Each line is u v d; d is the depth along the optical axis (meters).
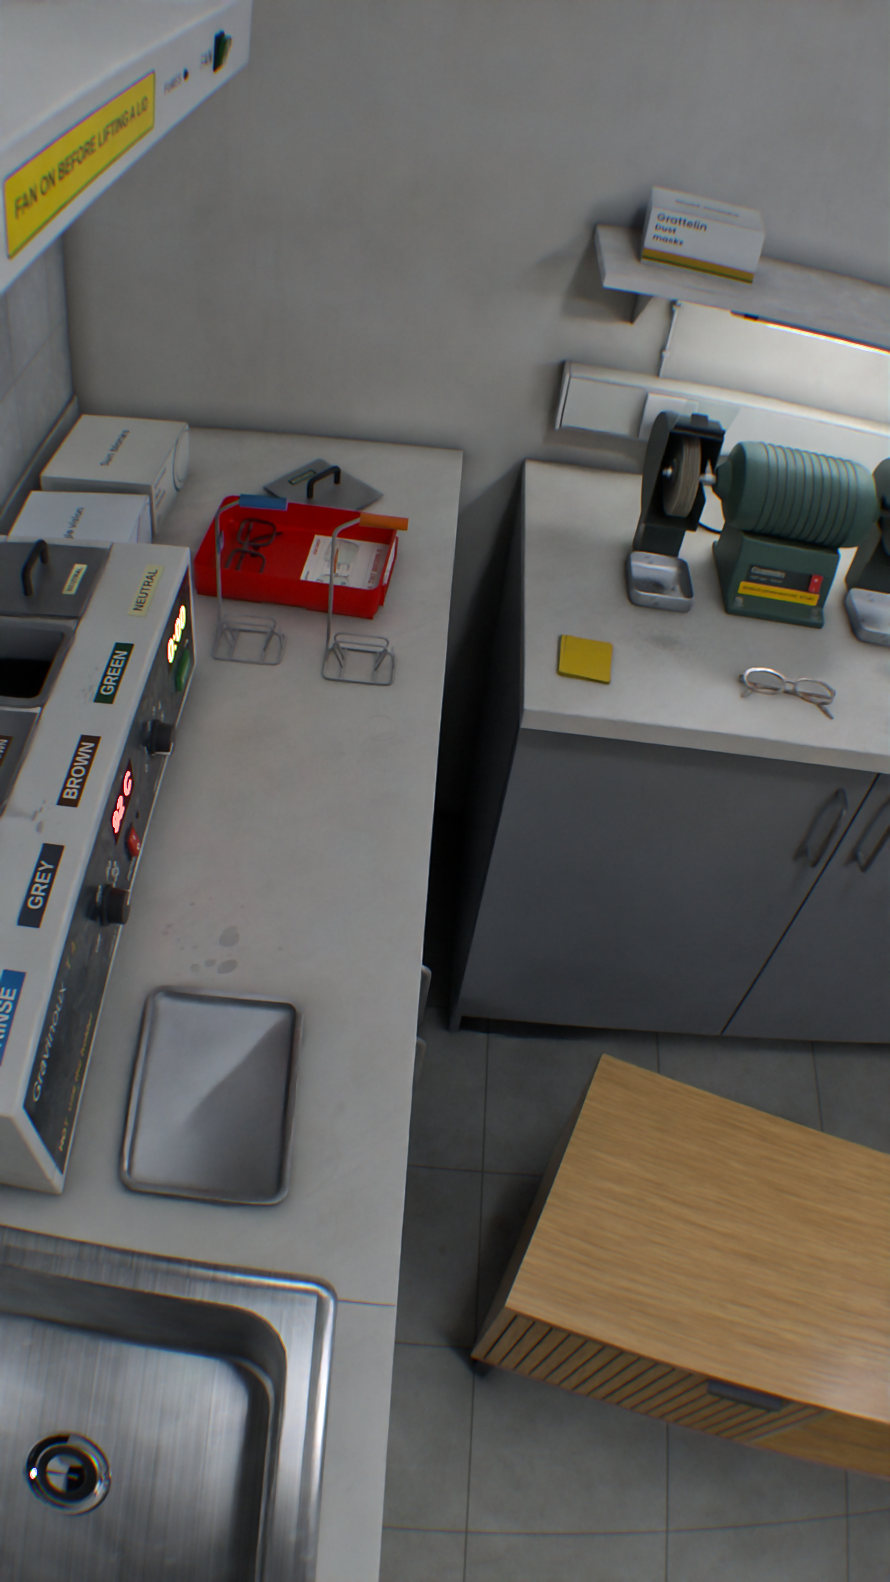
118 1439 0.882
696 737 1.356
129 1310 0.875
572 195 1.354
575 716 1.339
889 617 1.551
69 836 0.901
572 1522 1.462
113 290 1.478
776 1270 1.290
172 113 0.609
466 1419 1.569
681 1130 1.413
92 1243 0.855
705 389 1.565
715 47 1.159
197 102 0.659
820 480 1.376
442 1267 1.742
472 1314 1.692
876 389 1.550
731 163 1.293
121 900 0.963
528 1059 2.023
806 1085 2.042
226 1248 0.874
